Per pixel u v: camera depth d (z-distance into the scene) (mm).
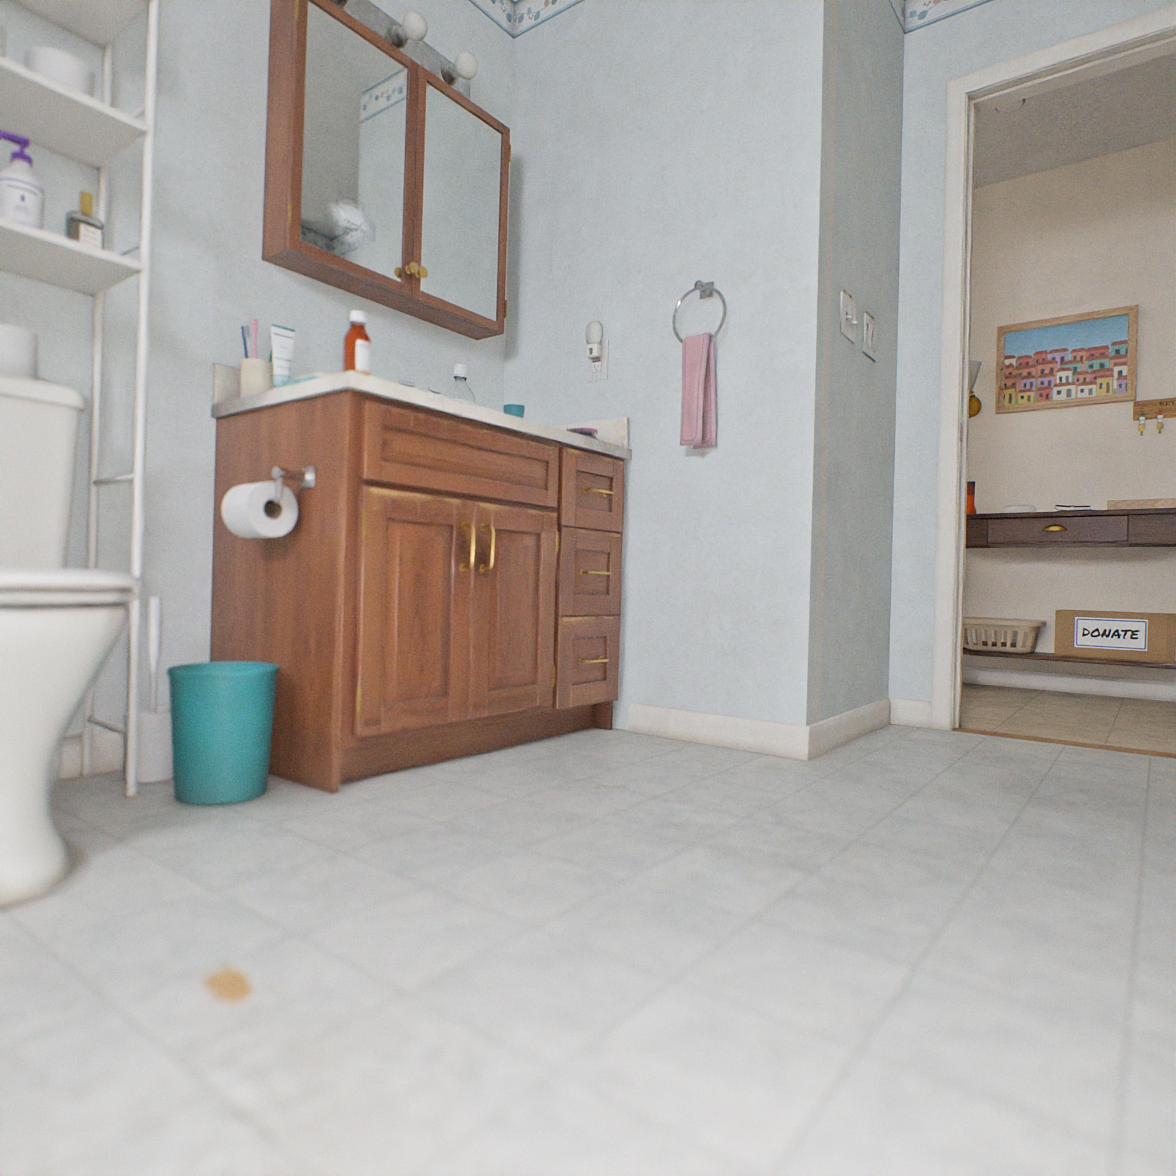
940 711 2435
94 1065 662
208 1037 708
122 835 1248
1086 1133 610
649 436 2258
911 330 2515
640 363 2281
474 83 2474
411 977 828
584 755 1935
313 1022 738
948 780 1770
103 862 1129
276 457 1663
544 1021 752
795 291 1992
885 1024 761
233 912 975
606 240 2364
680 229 2204
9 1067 655
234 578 1762
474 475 1773
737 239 2095
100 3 1475
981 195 3730
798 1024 758
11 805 1005
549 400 2493
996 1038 740
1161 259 3295
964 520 2454
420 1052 696
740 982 837
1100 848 1312
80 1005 753
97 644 1017
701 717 2130
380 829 1318
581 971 852
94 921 937
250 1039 708
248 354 1889
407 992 798
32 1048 682
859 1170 566
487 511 1798
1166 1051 723
